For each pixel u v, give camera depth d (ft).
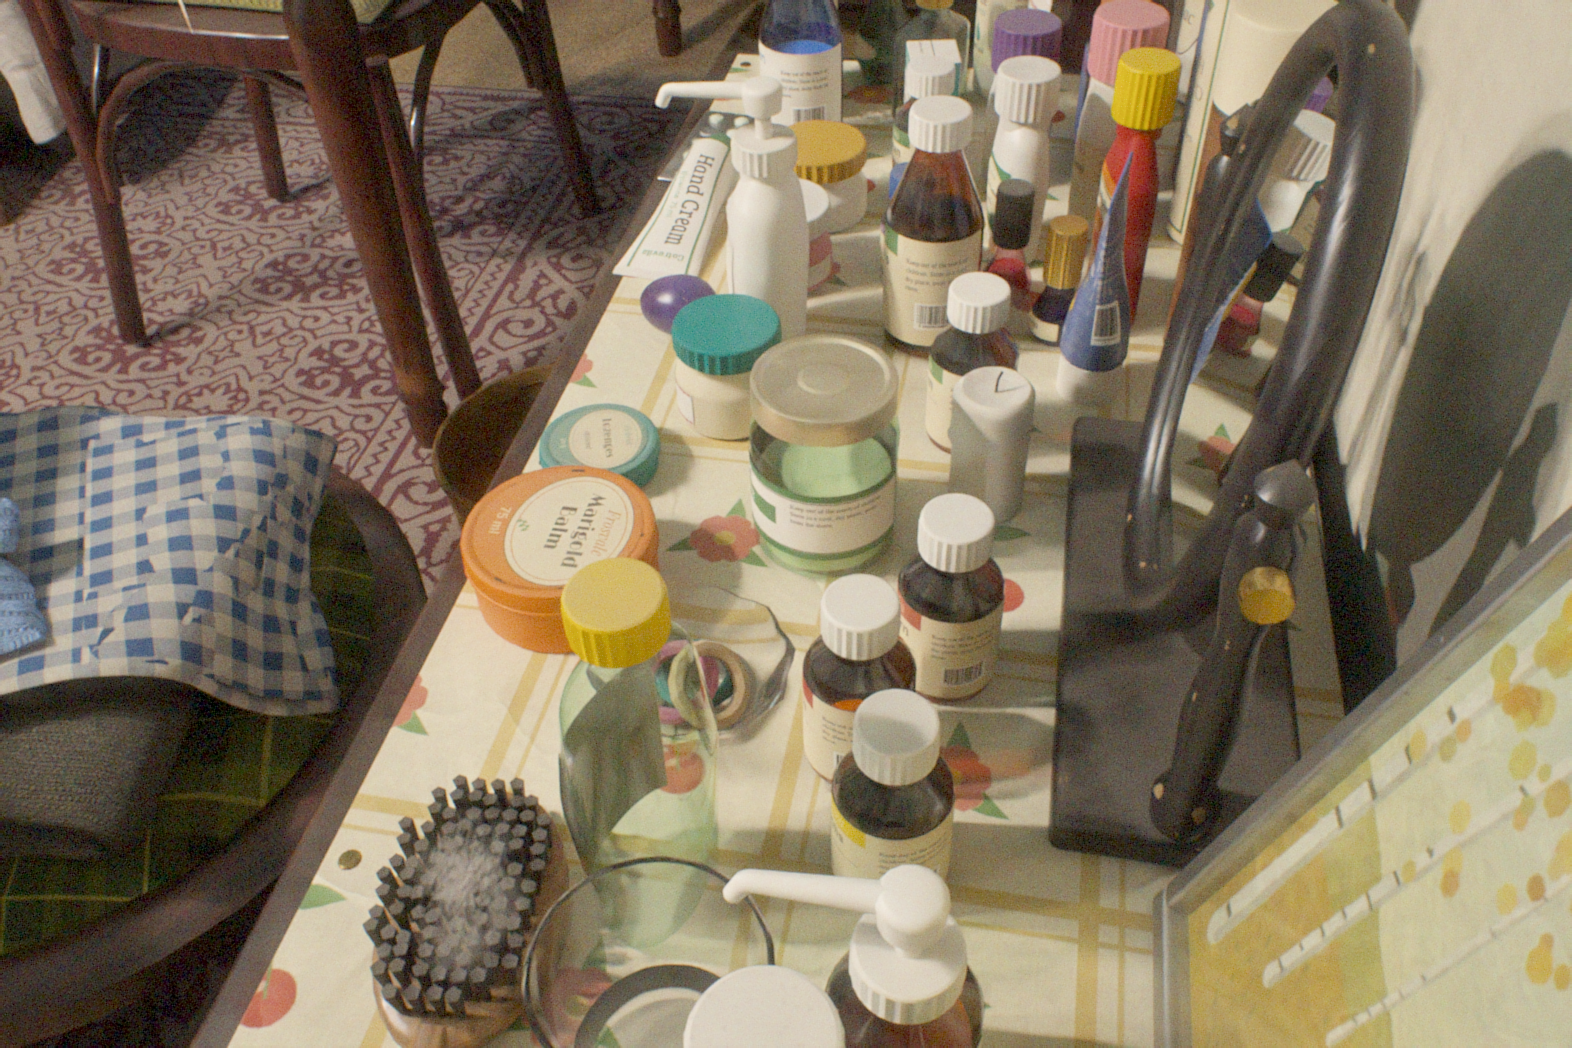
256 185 6.628
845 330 2.453
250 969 1.542
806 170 2.596
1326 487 2.337
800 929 1.561
